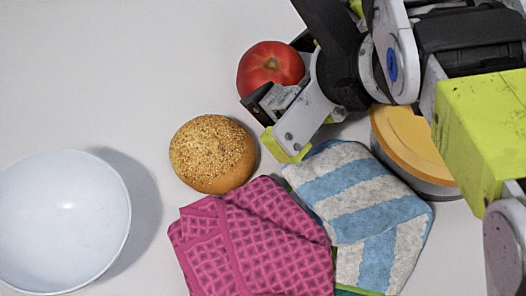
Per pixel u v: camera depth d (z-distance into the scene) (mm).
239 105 662
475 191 341
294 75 619
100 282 592
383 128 573
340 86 517
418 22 401
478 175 334
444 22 398
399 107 582
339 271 563
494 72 379
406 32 397
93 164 582
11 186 580
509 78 368
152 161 638
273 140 537
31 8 704
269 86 568
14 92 665
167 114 657
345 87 511
